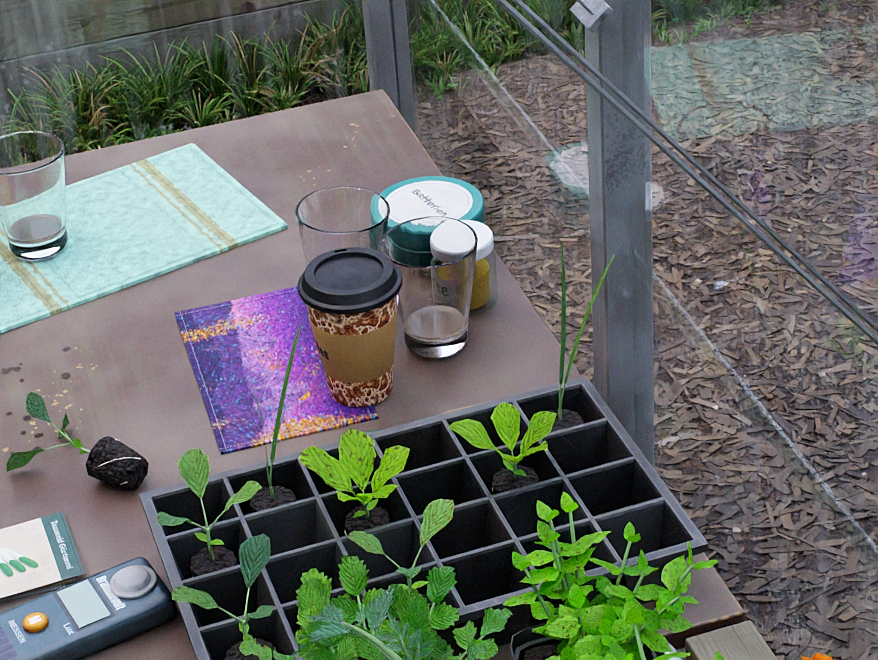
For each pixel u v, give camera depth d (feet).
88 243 6.079
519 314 5.609
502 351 5.460
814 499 8.927
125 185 6.371
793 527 8.780
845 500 8.922
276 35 12.571
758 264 10.613
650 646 3.805
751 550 8.675
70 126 12.207
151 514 4.674
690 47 12.856
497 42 12.859
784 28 12.988
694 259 10.711
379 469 4.638
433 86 12.549
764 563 8.610
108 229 6.143
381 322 5.117
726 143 11.772
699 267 10.614
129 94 12.328
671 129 11.940
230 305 5.739
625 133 4.858
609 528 4.570
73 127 12.183
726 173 11.476
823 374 9.713
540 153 11.792
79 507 5.007
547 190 11.423
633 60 4.755
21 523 4.928
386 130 6.593
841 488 8.989
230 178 6.363
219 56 12.278
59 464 5.164
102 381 5.471
